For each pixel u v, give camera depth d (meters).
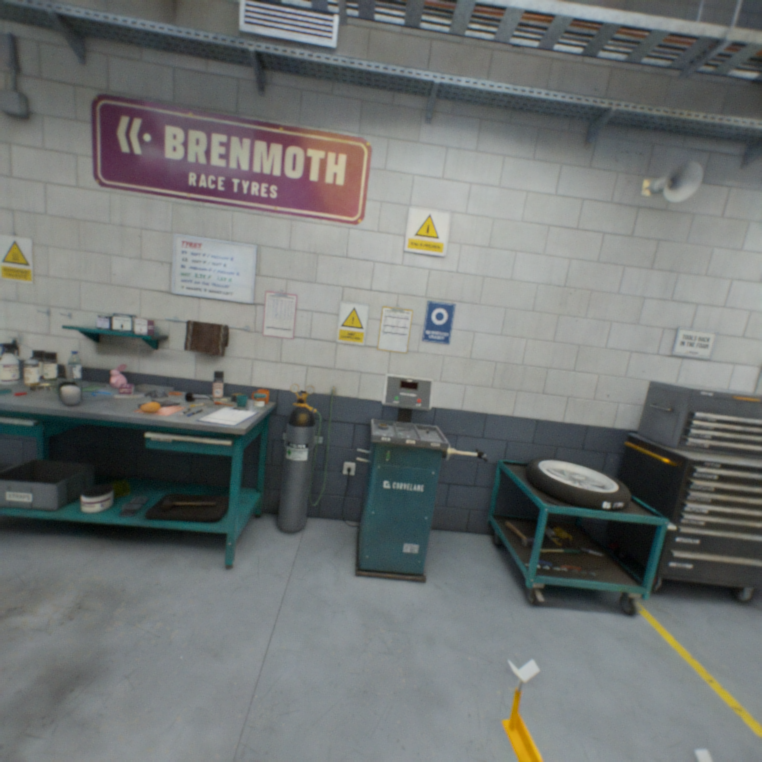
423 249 2.385
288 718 1.334
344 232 2.357
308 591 1.949
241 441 1.926
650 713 1.540
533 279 2.447
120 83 2.182
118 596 1.776
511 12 1.734
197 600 1.804
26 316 2.380
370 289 2.425
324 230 2.352
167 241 2.332
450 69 2.227
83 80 2.175
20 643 1.501
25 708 1.280
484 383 2.554
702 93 2.299
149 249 2.336
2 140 2.213
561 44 1.884
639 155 2.344
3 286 2.346
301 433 2.334
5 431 1.873
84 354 2.430
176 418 1.899
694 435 2.231
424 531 2.086
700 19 2.233
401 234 2.372
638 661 1.789
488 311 2.472
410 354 2.502
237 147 2.244
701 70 1.954
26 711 1.271
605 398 2.601
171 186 2.272
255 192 2.291
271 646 1.606
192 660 1.504
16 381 2.176
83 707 1.299
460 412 2.582
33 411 1.819
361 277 2.407
